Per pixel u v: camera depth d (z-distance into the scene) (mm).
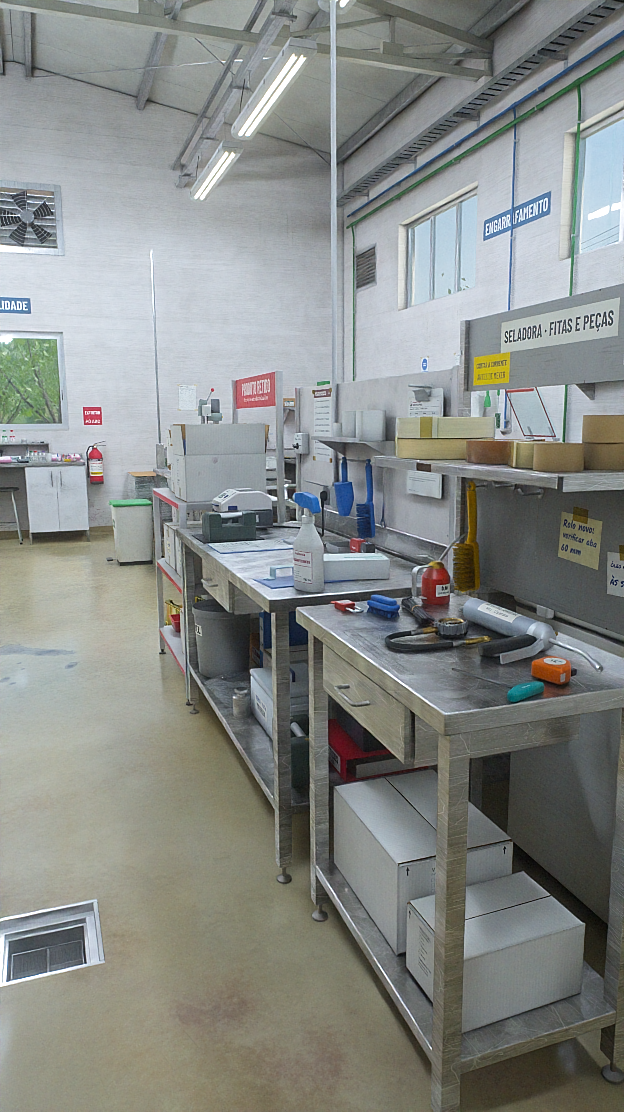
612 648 1899
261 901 2162
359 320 9400
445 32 6253
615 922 1511
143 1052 1647
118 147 8667
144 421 9246
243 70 6009
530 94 5902
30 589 6234
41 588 6268
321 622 1818
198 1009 1766
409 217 8006
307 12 6562
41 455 8905
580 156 5677
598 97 5294
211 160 6973
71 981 1858
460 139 6884
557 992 1550
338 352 9919
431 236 7817
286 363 9714
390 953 1698
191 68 7821
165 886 2235
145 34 7286
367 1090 1549
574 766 2070
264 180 9261
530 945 1502
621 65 5074
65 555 7817
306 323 9717
